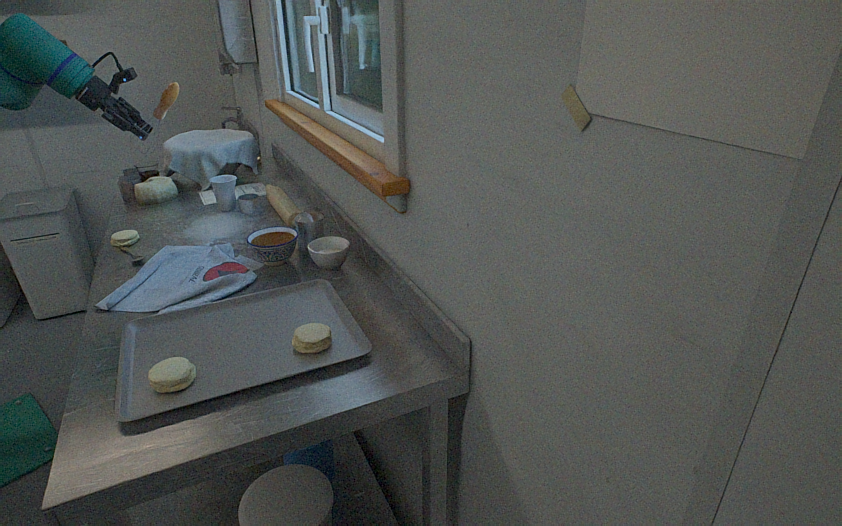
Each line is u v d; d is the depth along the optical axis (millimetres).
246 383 804
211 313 995
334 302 1019
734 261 378
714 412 421
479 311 765
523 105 570
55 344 2464
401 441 1283
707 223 392
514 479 770
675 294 434
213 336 923
